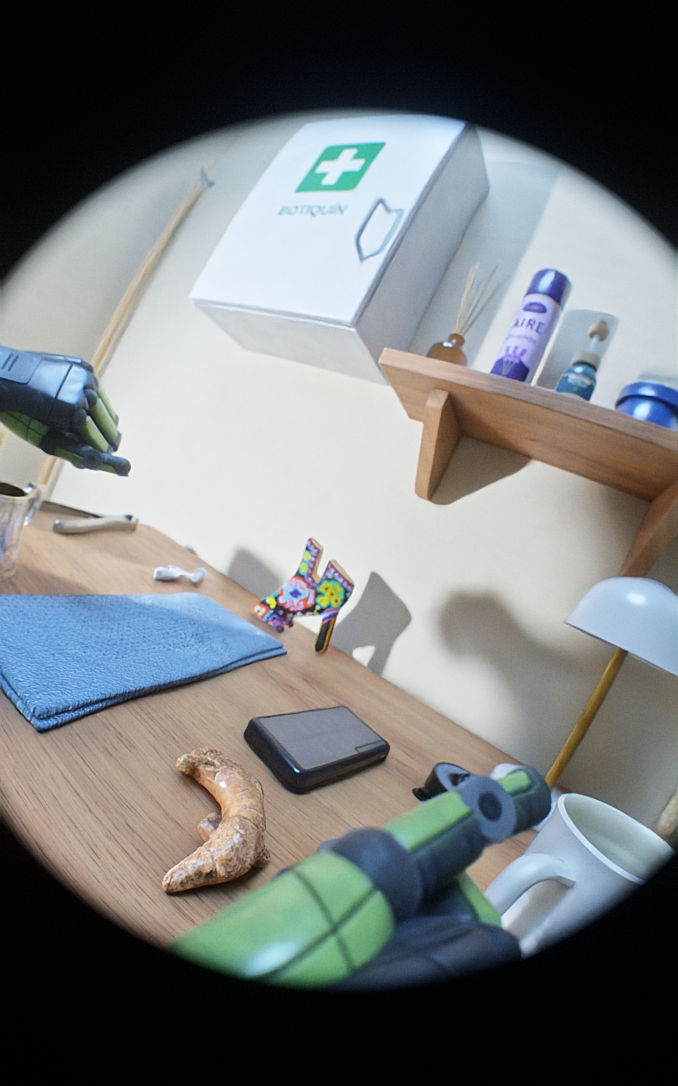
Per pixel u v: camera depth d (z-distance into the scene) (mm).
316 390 696
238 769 209
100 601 348
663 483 401
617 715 450
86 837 145
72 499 953
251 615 552
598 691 360
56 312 871
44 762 170
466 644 536
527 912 149
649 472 396
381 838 75
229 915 57
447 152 479
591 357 425
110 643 291
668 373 477
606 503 491
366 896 62
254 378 760
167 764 215
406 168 497
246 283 579
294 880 64
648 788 421
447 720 508
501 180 614
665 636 303
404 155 503
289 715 307
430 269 587
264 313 574
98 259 889
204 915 138
